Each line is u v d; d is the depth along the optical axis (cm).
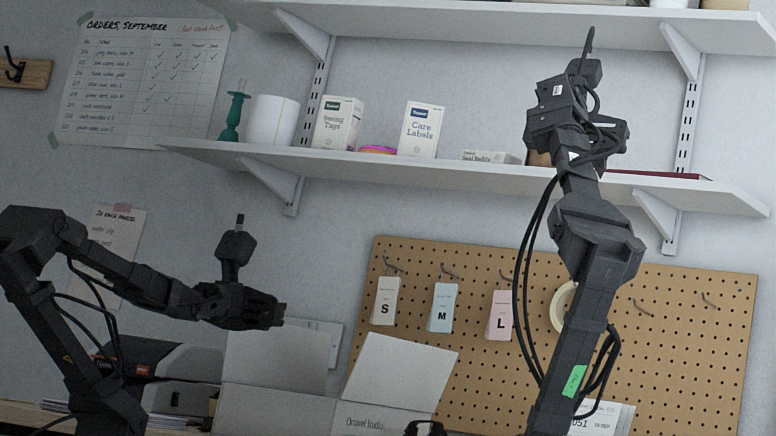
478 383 264.0
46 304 177.6
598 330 166.0
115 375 185.5
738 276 254.1
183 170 303.5
